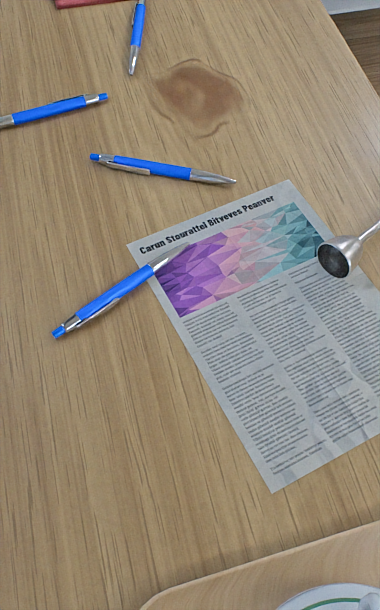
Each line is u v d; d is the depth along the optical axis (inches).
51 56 25.30
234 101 24.22
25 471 16.49
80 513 15.98
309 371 18.25
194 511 16.09
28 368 18.04
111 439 17.02
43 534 15.68
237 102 24.20
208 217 21.15
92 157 22.07
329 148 23.04
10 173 21.94
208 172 21.69
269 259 20.31
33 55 25.30
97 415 17.36
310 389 17.95
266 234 20.84
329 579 15.16
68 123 23.32
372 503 16.33
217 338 18.73
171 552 15.55
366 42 83.38
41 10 26.87
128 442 16.99
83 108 23.77
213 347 18.57
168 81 24.67
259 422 17.39
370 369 18.34
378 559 15.40
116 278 19.76
